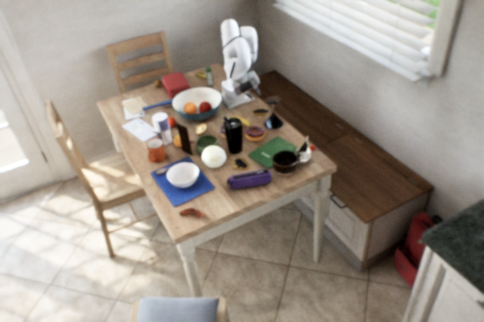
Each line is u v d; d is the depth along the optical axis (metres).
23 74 2.774
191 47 3.264
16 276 2.694
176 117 2.508
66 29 2.769
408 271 2.344
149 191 2.051
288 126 2.353
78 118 3.141
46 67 2.838
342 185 2.406
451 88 2.012
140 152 2.285
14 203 3.200
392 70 2.141
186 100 2.572
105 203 2.475
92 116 3.185
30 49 2.732
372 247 2.410
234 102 2.549
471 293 1.493
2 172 3.098
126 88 3.193
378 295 2.393
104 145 3.367
